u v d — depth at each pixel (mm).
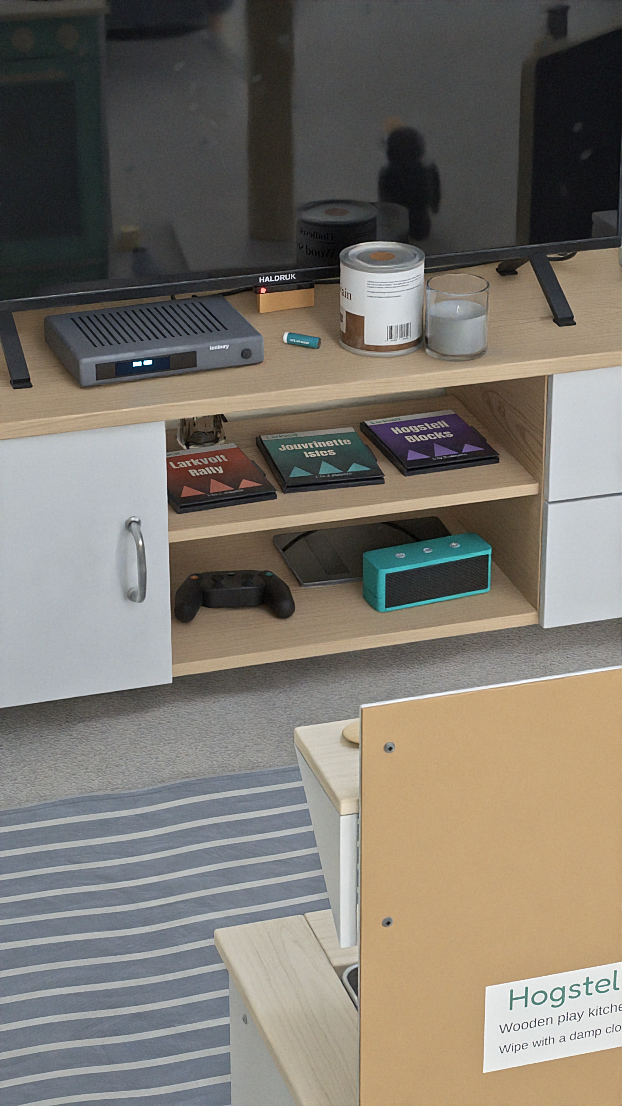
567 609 3581
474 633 3730
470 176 3505
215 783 3337
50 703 3549
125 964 2987
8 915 3075
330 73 3389
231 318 3419
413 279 3383
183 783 3335
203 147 3378
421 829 1740
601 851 1792
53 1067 2815
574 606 3583
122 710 3531
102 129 3329
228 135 3381
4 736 3469
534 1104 1864
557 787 1759
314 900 3103
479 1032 1823
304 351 3431
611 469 3513
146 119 3341
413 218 3505
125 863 3178
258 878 3147
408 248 3430
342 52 3382
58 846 3211
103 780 3366
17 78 3270
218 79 3347
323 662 3653
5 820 3259
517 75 3466
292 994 2010
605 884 1804
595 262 3739
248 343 3361
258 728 3487
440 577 3601
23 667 3372
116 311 3444
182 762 3407
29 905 3096
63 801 3292
